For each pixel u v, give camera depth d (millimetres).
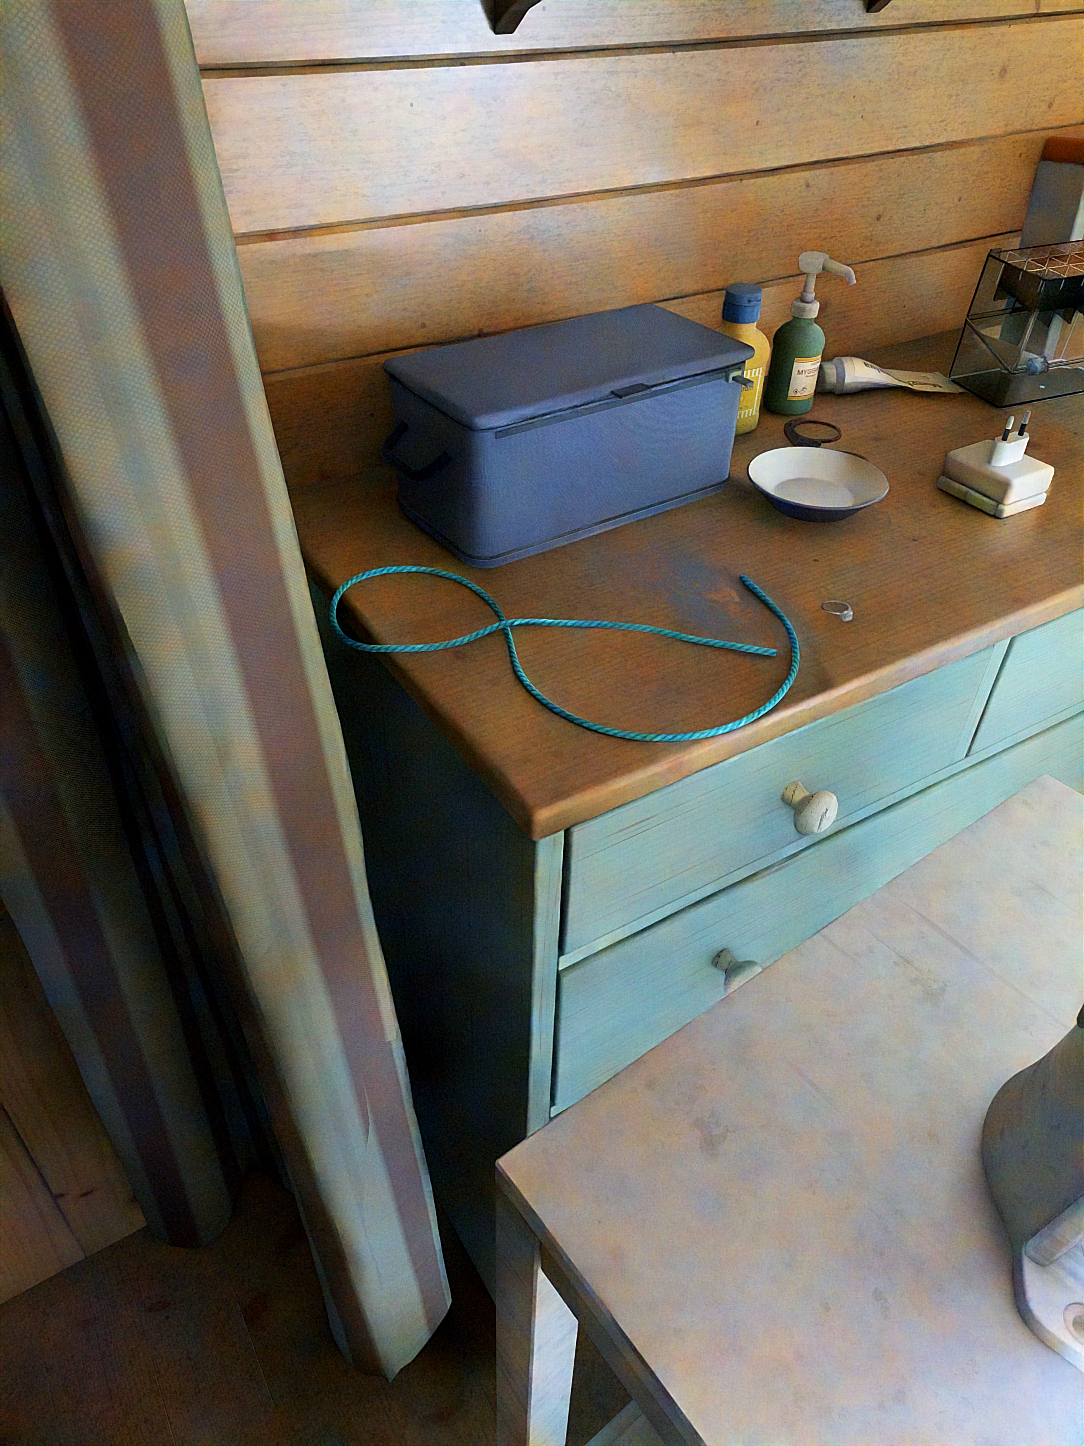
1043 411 976
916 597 717
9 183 290
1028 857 644
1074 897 620
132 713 602
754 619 690
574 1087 777
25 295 305
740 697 624
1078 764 966
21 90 283
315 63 681
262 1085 617
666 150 848
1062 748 922
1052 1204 433
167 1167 878
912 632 683
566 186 818
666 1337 428
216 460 374
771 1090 515
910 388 996
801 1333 431
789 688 632
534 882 606
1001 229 1116
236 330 359
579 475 729
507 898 654
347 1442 1061
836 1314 437
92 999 727
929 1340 430
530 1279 507
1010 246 1138
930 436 929
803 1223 465
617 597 708
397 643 659
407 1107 701
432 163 752
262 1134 958
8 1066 965
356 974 584
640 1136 494
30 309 307
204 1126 896
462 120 747
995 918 605
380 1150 694
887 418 958
